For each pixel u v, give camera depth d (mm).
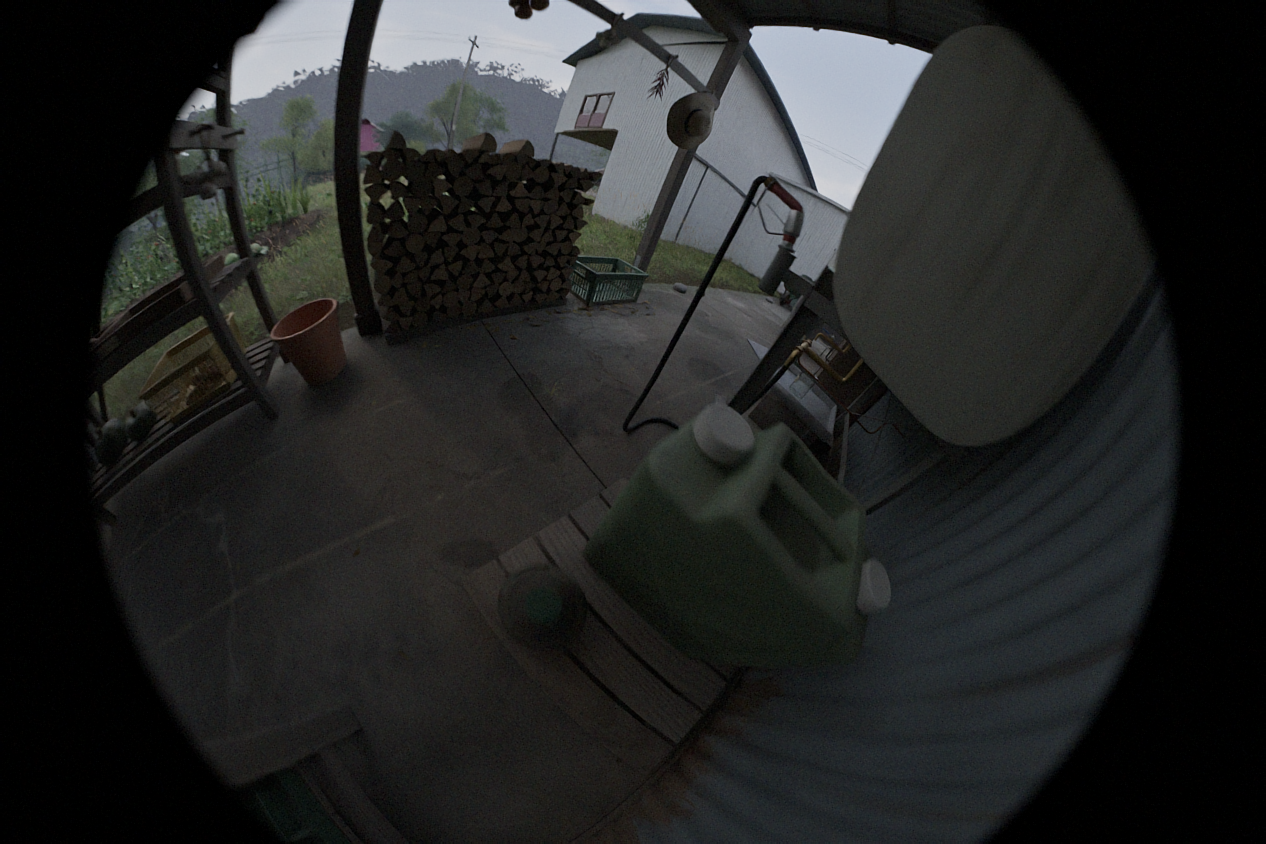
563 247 1041
